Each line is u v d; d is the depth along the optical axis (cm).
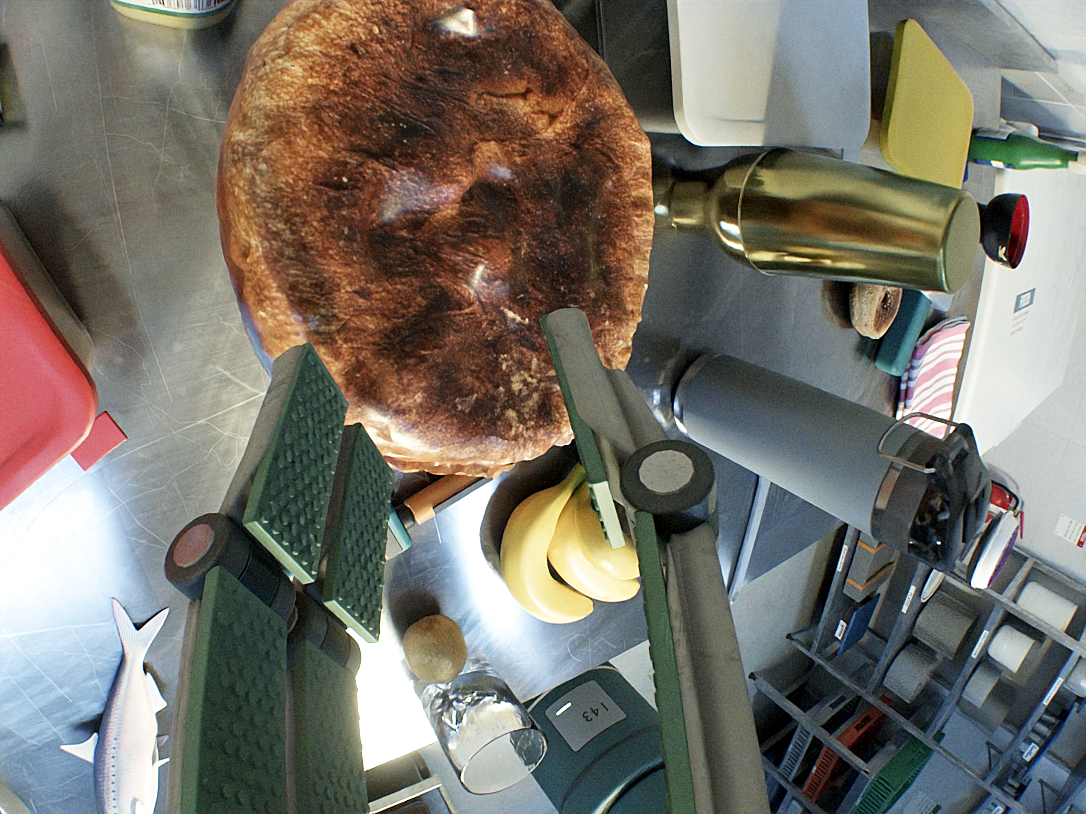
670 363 47.3
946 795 251.3
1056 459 183.3
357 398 21.2
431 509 38.2
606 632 56.8
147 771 32.6
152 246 25.6
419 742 49.4
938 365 75.3
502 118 22.7
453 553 43.1
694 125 28.6
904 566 263.5
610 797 91.7
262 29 24.0
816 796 258.8
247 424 31.8
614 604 55.6
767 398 40.8
